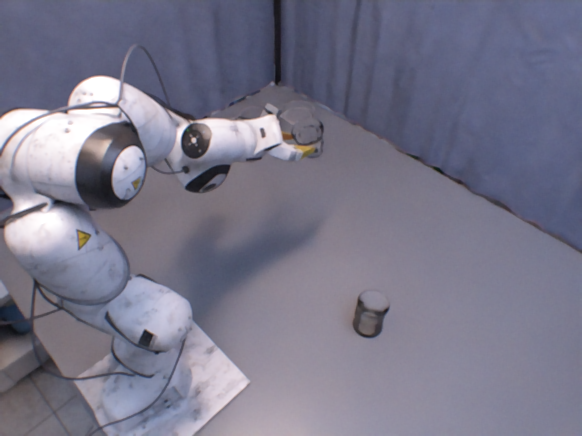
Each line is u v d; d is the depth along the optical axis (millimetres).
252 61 1824
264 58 1861
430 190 1528
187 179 905
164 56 1524
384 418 1002
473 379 1070
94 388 1022
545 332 1162
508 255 1339
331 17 1608
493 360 1105
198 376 1049
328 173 1574
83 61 1317
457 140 1482
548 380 1072
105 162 506
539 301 1228
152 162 715
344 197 1492
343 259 1312
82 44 1291
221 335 1133
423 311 1197
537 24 1122
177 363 914
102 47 1345
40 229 532
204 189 937
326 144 1688
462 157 1511
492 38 1226
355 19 1531
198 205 1448
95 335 1122
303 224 1403
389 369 1082
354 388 1048
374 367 1085
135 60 1443
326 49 1706
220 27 1625
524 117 1283
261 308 1190
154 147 680
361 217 1431
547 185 1332
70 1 1207
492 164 1429
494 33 1215
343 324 1164
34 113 542
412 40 1411
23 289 1210
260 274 1267
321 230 1388
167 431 962
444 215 1447
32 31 1185
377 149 1676
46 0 1161
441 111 1464
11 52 1173
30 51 1211
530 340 1145
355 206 1465
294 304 1202
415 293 1236
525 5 1131
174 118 887
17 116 537
